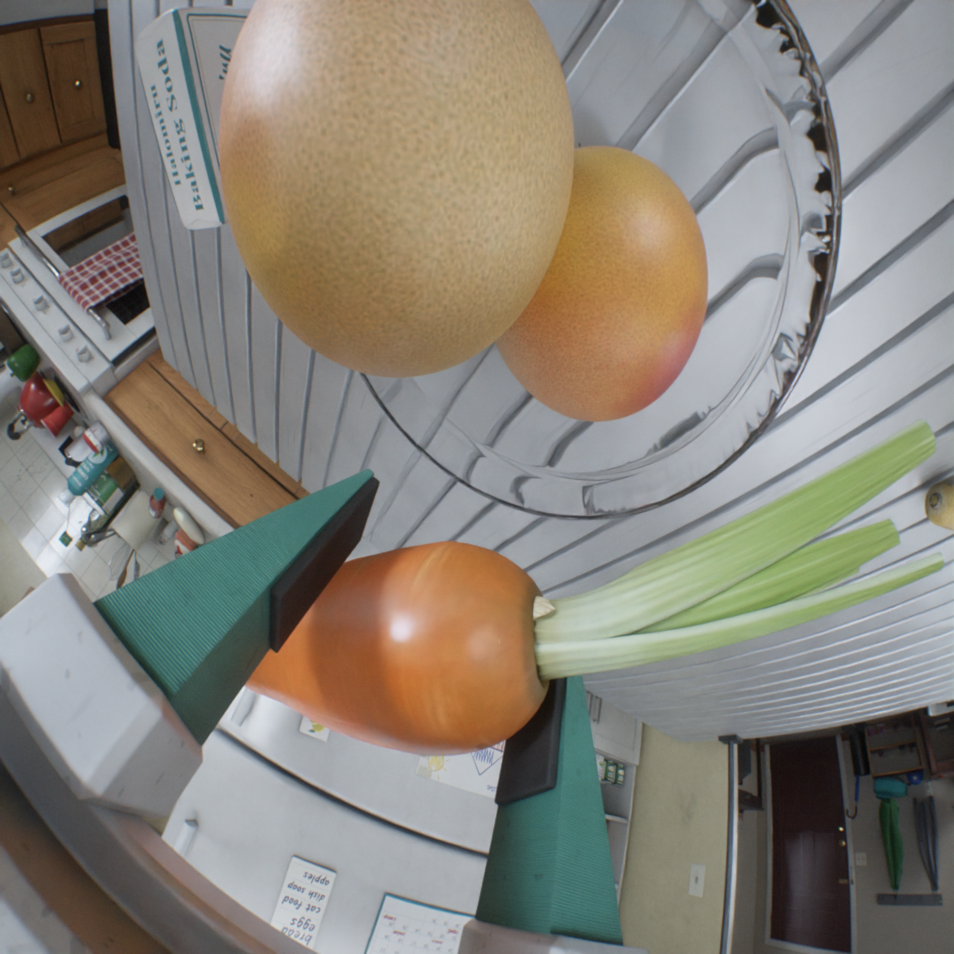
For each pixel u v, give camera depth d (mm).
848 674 374
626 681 627
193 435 722
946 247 83
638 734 1464
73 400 568
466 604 52
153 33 58
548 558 429
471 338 83
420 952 430
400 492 434
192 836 333
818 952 1440
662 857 1062
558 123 56
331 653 56
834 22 60
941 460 147
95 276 537
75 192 614
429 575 56
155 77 71
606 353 115
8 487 606
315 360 342
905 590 234
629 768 1409
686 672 522
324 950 359
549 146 56
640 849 1163
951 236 79
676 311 104
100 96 587
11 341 435
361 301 62
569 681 62
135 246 642
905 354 129
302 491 865
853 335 143
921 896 990
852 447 185
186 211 116
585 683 706
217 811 374
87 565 767
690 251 98
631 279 99
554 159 59
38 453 717
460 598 52
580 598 55
